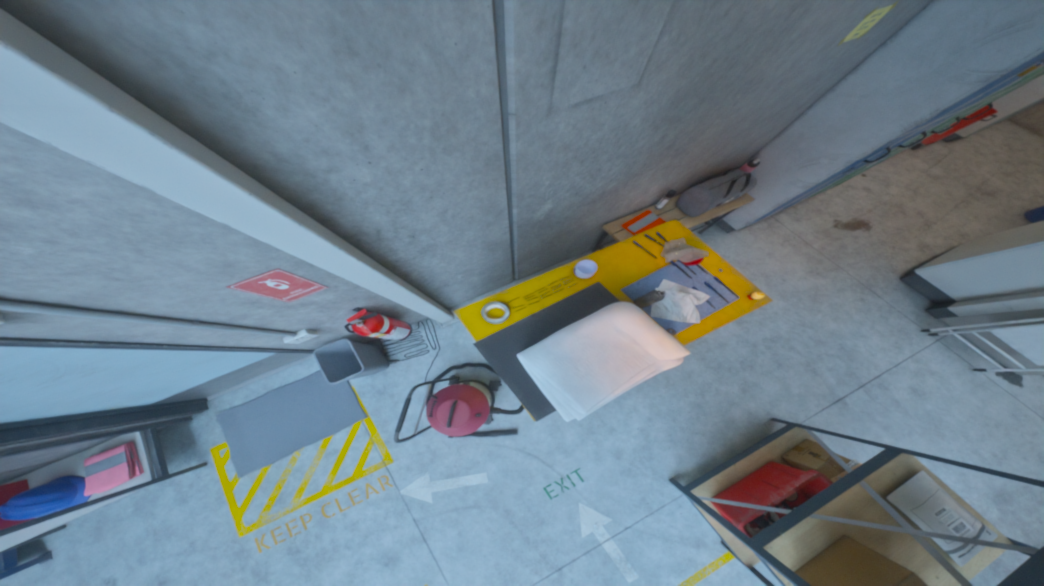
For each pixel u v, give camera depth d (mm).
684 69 723
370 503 1475
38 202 405
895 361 1749
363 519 1450
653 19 554
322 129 479
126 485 1321
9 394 877
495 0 424
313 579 1362
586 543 1415
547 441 1583
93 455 1367
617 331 689
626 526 1440
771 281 1949
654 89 744
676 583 1358
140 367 1055
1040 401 1664
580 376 663
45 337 639
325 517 1452
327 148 514
